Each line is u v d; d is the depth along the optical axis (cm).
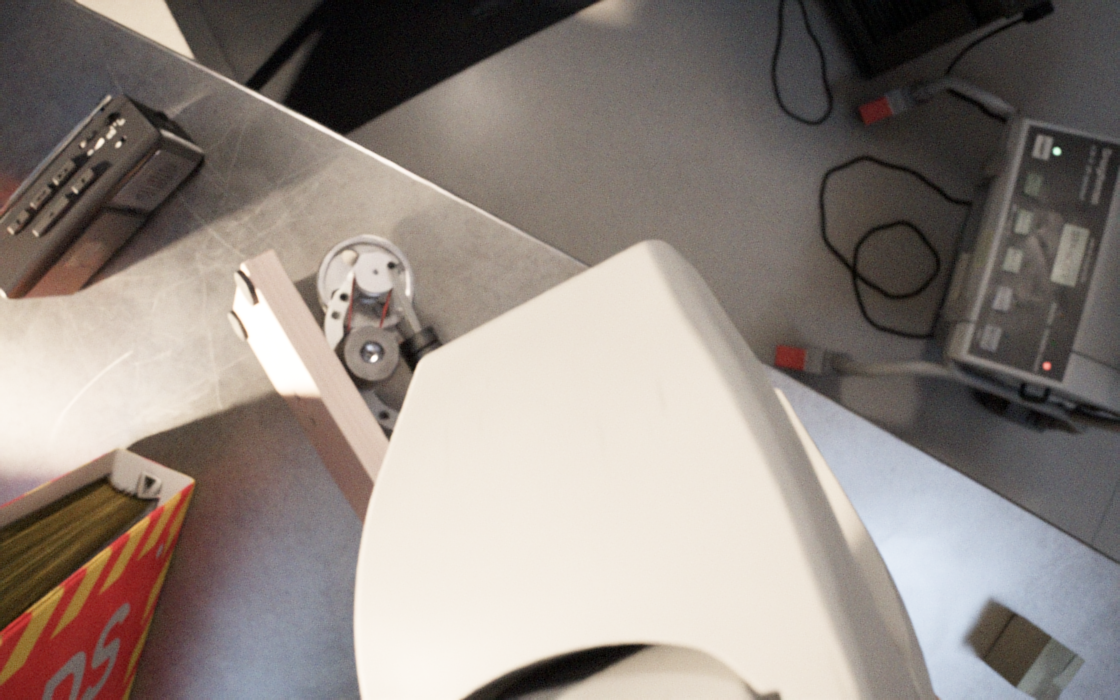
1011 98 139.2
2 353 40.1
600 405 11.9
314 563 43.6
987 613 50.1
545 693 11.4
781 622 9.2
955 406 143.1
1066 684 47.0
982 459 145.1
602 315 13.2
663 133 130.9
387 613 12.4
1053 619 51.0
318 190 41.8
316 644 44.1
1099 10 140.5
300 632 43.9
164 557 40.4
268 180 41.4
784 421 11.7
